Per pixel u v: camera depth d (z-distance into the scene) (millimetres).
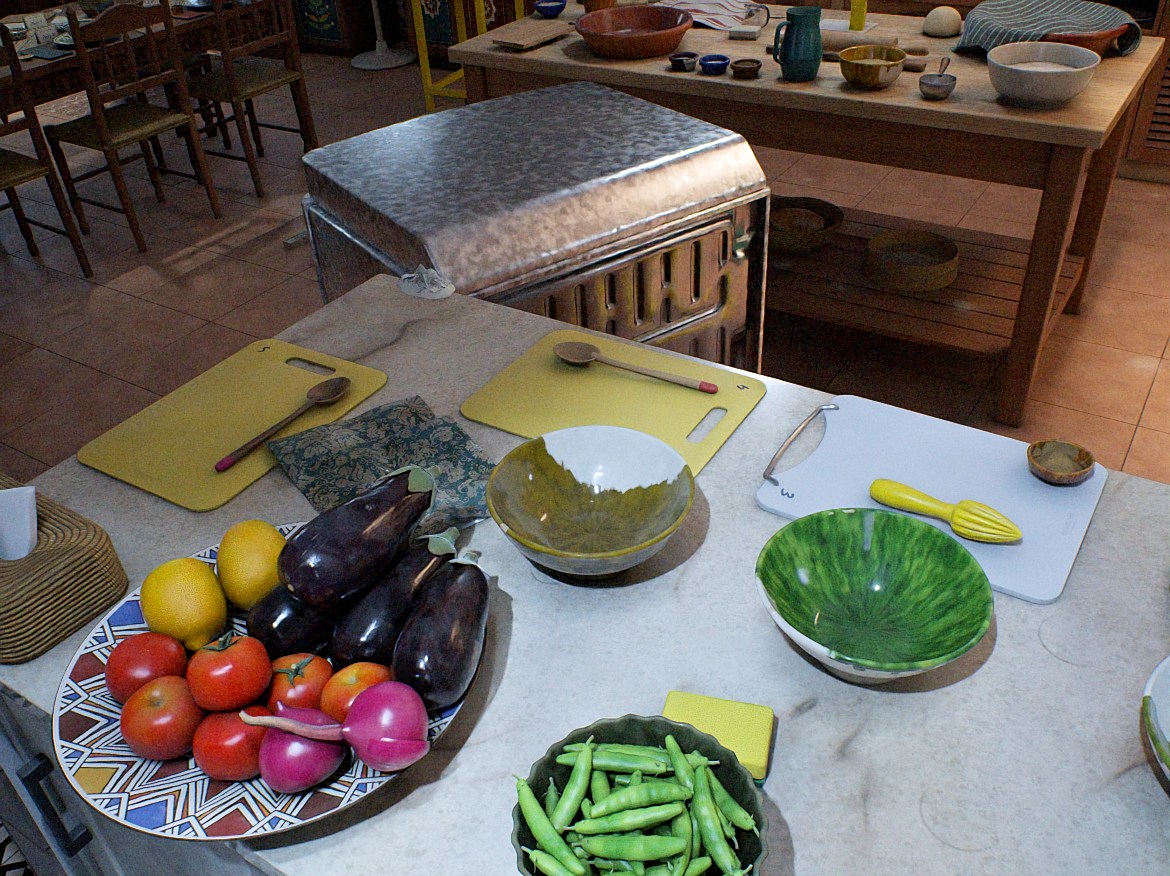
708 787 665
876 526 965
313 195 2056
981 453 1154
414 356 1414
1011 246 3280
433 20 5841
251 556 945
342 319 1514
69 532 1007
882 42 2796
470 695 917
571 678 927
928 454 1158
